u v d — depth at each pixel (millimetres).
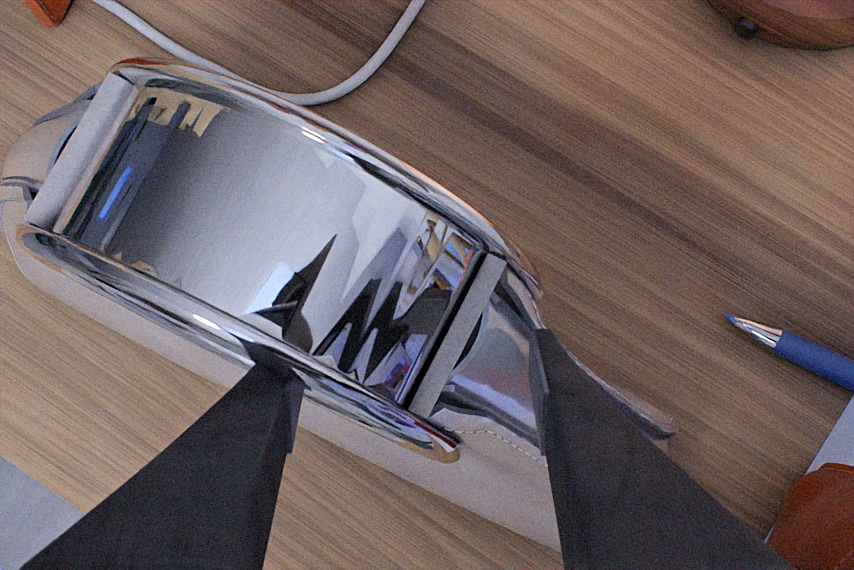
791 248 442
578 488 190
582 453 200
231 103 233
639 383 434
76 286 382
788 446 428
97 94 258
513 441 272
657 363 435
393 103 457
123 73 256
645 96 454
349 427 367
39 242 240
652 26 460
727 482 426
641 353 436
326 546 426
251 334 222
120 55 464
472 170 451
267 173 231
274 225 229
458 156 452
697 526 178
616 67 457
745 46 457
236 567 171
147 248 231
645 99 454
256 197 230
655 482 191
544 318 439
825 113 451
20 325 445
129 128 247
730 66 456
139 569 165
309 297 229
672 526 178
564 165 450
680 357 435
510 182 450
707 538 174
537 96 456
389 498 428
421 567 424
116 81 258
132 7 468
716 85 454
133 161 241
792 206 445
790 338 425
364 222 233
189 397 438
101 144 254
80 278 299
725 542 173
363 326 234
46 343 443
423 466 368
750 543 173
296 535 427
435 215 239
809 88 453
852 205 444
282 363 223
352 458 432
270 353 222
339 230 231
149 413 437
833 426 429
